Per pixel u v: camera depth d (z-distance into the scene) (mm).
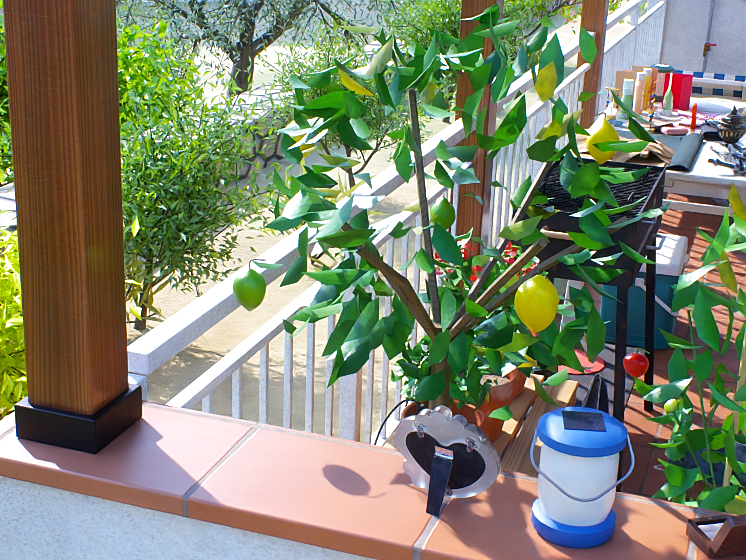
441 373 1797
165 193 4029
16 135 1515
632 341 4422
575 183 1806
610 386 3570
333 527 1461
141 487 1537
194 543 1552
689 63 7808
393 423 3181
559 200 3307
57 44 1456
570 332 1761
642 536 1466
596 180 1783
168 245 4130
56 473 1573
